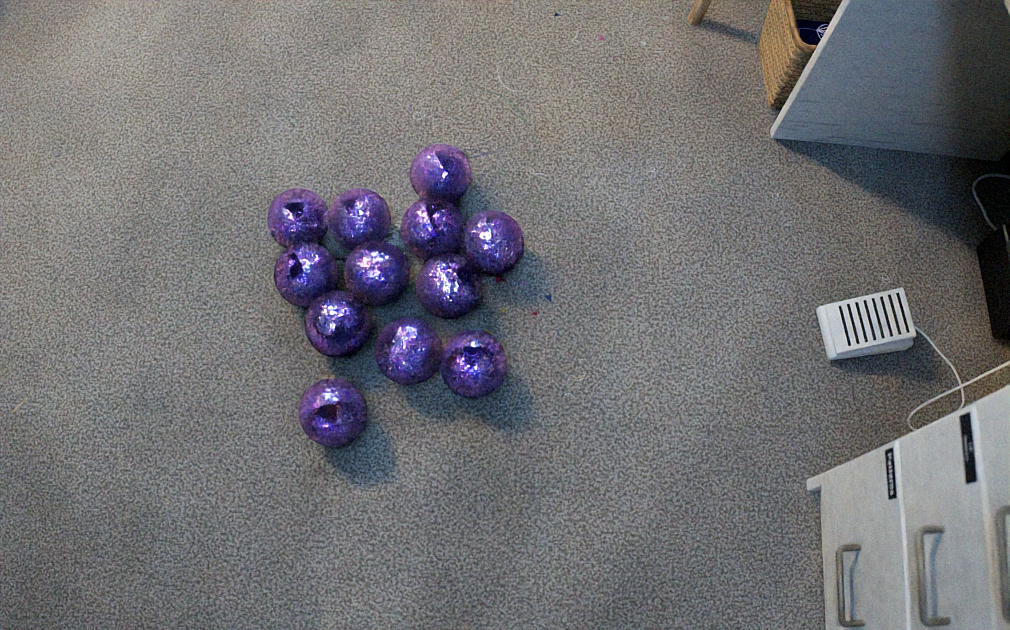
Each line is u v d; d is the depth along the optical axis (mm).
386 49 1436
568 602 1118
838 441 1223
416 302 1266
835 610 1009
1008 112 1282
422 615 1100
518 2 1492
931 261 1347
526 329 1261
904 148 1419
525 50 1451
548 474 1183
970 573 706
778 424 1228
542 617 1109
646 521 1165
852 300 1258
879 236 1358
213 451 1164
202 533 1119
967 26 1087
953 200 1397
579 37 1469
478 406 1213
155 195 1308
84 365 1196
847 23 1111
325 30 1446
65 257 1259
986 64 1166
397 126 1378
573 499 1172
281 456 1168
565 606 1116
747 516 1175
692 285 1303
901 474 875
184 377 1201
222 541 1118
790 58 1295
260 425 1183
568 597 1121
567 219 1332
